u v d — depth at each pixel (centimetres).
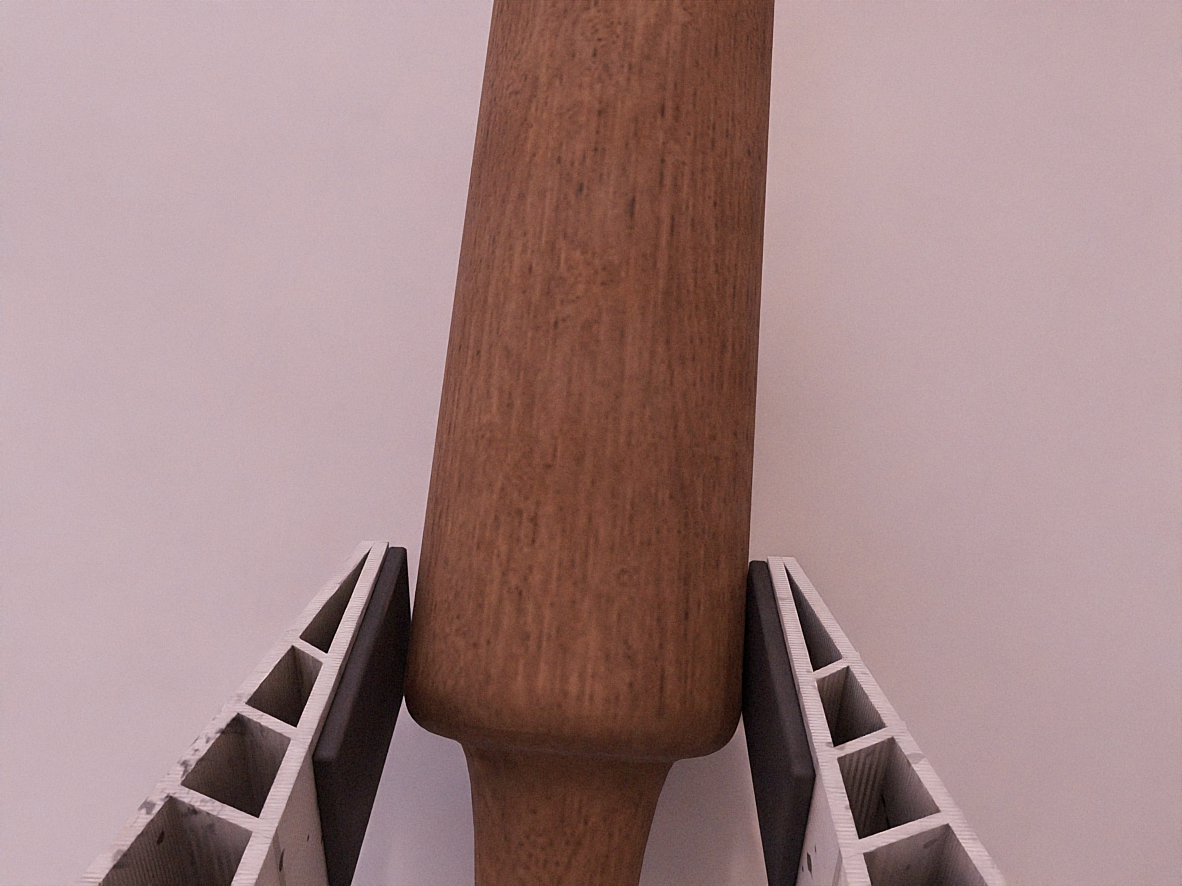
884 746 8.6
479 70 15.5
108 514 13.5
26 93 15.1
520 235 10.9
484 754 10.3
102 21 15.5
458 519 10.4
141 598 13.3
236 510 13.6
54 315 14.2
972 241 15.0
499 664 9.6
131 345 14.2
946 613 13.6
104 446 13.8
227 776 8.5
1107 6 16.1
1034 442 14.2
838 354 14.5
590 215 10.7
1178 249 15.1
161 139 15.0
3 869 12.4
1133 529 13.9
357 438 13.9
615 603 9.7
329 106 15.2
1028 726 13.2
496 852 10.2
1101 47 15.9
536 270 10.7
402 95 15.3
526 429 10.2
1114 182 15.3
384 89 15.3
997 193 15.2
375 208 14.8
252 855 7.2
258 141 15.0
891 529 13.8
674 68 11.3
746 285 11.5
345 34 15.6
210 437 13.9
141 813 7.5
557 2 11.6
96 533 13.5
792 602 10.4
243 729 8.6
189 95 15.2
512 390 10.4
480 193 11.7
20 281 14.3
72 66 15.3
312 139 15.1
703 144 11.2
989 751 13.1
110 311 14.3
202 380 14.1
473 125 15.2
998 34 15.9
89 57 15.3
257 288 14.4
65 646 13.1
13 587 13.2
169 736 12.8
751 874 12.6
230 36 15.5
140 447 13.8
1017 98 15.6
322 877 8.8
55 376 14.0
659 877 12.6
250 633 13.2
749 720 10.7
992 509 13.9
